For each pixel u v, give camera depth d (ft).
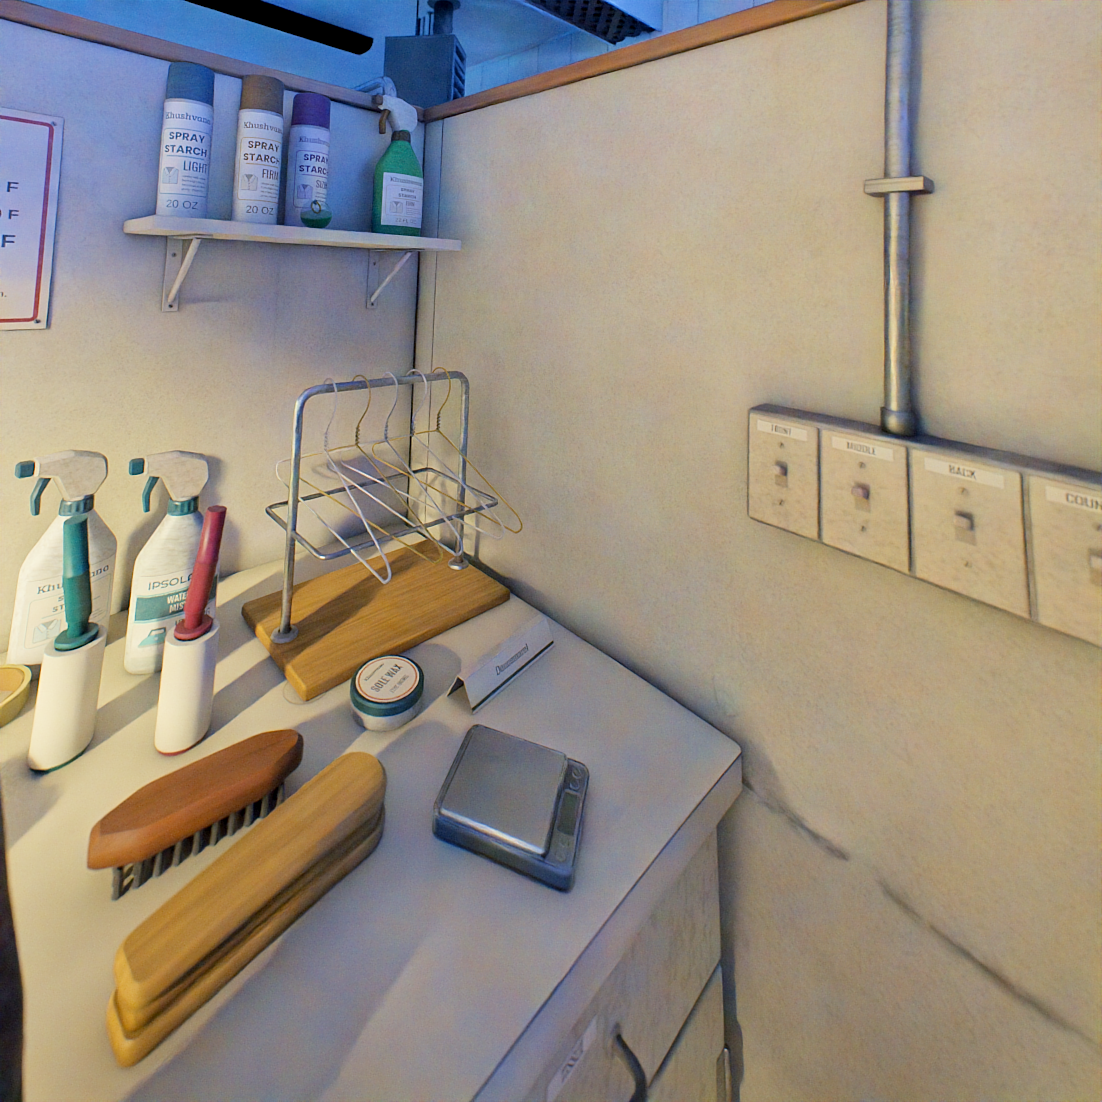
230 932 1.457
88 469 2.525
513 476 3.200
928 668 1.840
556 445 2.987
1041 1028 1.671
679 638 2.429
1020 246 1.735
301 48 14.419
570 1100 1.595
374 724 2.133
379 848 1.747
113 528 2.796
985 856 1.749
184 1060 1.341
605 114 2.898
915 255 1.914
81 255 2.721
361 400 3.694
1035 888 1.680
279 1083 1.309
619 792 1.952
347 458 3.622
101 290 2.771
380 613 2.741
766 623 2.183
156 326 2.924
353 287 3.669
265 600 2.813
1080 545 1.509
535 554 3.043
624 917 1.657
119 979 1.367
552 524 2.972
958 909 1.790
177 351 2.986
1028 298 1.716
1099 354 1.615
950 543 1.682
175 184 2.689
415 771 1.989
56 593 2.407
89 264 2.741
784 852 2.117
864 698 1.955
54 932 1.564
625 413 2.693
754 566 2.224
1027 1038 1.690
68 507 2.473
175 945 1.408
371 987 1.454
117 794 1.905
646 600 2.551
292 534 2.554
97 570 2.514
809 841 2.062
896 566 1.768
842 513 1.876
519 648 2.510
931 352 1.868
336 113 3.607
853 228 2.050
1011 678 1.712
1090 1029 1.608
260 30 13.395
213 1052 1.352
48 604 2.393
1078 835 1.625
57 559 2.412
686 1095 1.944
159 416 2.928
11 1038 0.950
